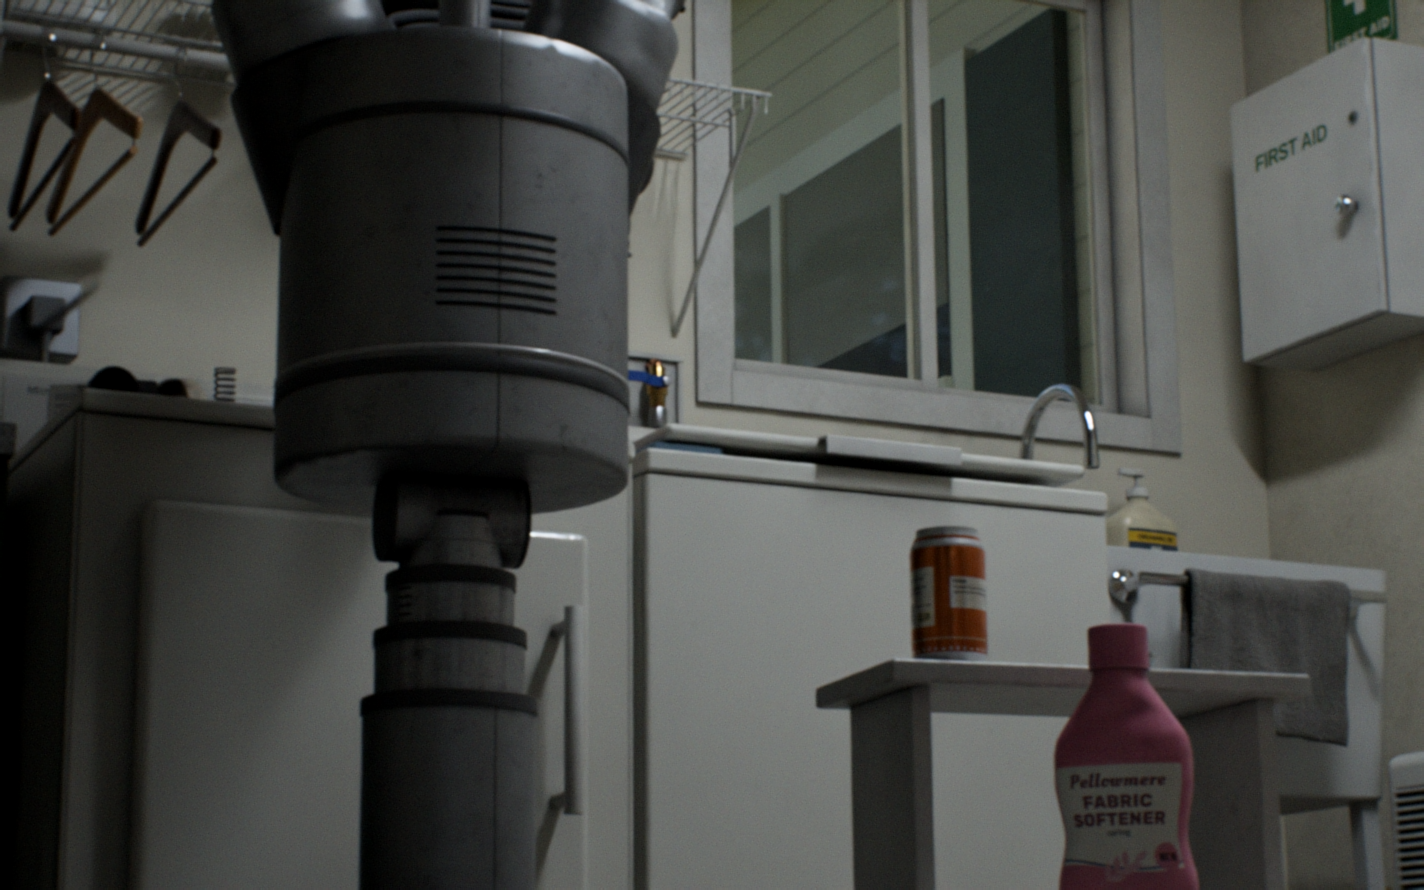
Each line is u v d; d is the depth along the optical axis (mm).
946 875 3446
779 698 3391
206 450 3113
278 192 2674
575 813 3115
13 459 3367
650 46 2797
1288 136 4559
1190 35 4906
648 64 2796
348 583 3112
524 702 2586
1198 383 4758
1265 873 2378
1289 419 4735
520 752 2574
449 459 2564
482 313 2536
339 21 2679
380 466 2592
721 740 3344
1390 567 4459
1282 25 4851
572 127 2621
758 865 3333
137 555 3054
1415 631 4390
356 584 3116
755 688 3379
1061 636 3593
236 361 3990
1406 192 4376
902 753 2321
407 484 2618
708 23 4449
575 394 2570
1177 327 4763
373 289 2546
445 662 2562
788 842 3357
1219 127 4893
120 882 2973
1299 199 4517
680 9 2881
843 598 3460
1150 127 4809
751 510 3426
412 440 2506
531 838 2580
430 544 2611
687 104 4415
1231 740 2449
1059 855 3525
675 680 3333
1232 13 4960
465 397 2515
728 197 4400
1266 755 2401
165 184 3996
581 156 2627
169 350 3949
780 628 3411
